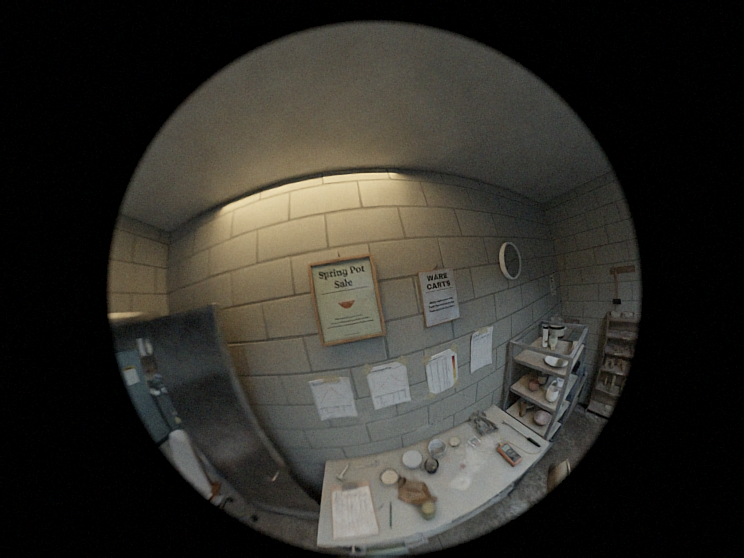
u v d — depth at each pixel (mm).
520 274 869
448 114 359
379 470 513
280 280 635
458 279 768
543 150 367
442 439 653
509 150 483
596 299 559
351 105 323
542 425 424
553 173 515
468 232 797
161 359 306
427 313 704
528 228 935
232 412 372
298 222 658
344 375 658
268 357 605
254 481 326
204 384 360
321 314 636
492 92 188
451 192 798
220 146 269
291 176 636
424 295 705
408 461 526
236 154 352
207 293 557
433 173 789
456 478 353
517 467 244
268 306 620
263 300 618
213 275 569
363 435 649
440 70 163
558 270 1034
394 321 704
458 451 521
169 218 382
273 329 618
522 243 897
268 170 531
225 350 410
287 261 644
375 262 703
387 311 702
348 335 649
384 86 251
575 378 410
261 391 582
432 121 410
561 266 985
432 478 398
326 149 528
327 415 625
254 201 622
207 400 353
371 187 720
